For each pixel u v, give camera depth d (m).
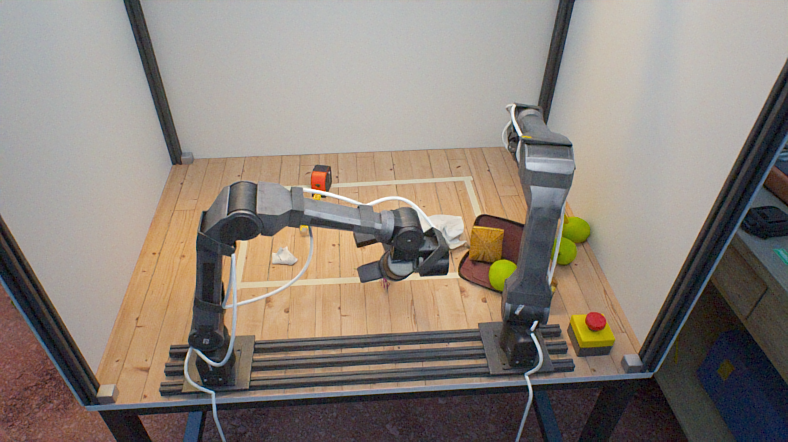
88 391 1.045
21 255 0.844
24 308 0.887
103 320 1.175
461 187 1.591
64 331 0.959
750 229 1.310
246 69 1.526
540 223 0.952
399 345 1.180
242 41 1.474
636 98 1.149
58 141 1.025
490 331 1.174
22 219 0.902
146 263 1.367
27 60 0.936
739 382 1.600
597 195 1.350
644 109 1.120
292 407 1.950
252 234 0.859
